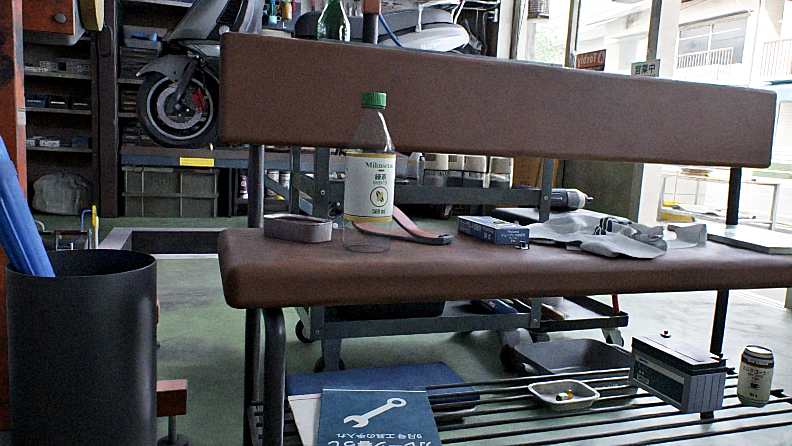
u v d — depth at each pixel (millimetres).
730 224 1294
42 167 3966
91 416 708
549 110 1085
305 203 3078
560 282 809
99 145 3746
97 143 3697
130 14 4002
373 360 1603
